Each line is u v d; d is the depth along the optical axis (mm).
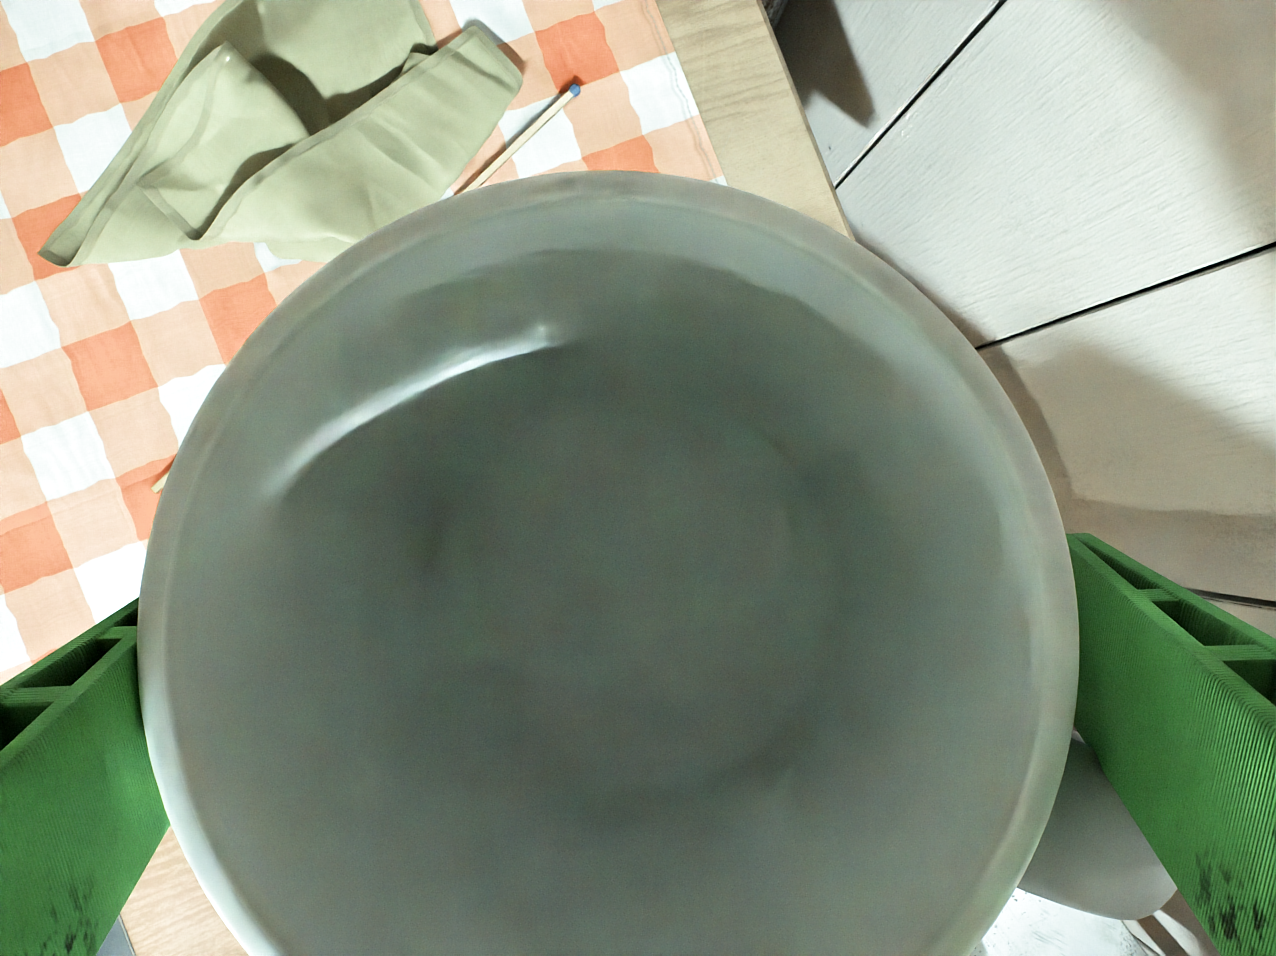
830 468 141
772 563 159
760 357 129
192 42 461
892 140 718
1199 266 467
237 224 432
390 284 96
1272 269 426
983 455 91
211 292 460
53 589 452
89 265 456
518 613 160
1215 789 76
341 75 466
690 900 120
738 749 153
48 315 454
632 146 476
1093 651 96
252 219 431
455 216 89
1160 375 525
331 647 124
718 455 160
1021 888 96
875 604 137
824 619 154
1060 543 84
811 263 91
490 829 131
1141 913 101
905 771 112
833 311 100
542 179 89
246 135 445
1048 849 93
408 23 469
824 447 139
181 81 460
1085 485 642
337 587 127
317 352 97
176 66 460
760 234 90
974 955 620
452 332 117
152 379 457
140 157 450
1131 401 559
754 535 159
